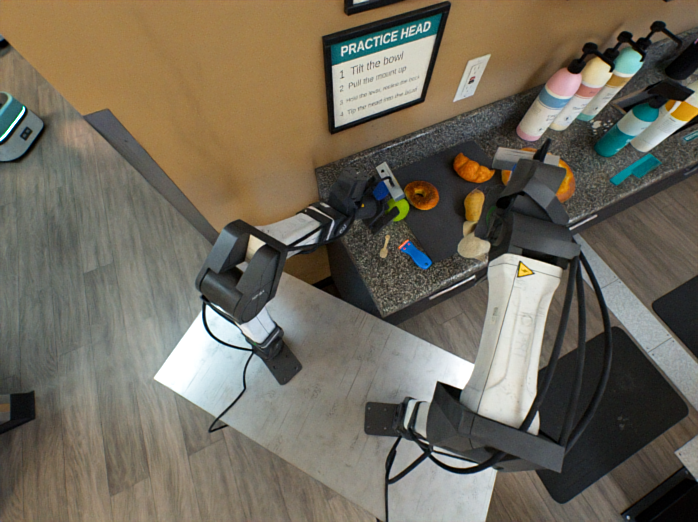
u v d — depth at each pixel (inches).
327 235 21.93
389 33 21.83
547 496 51.32
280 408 27.52
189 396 27.90
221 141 23.52
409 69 25.50
